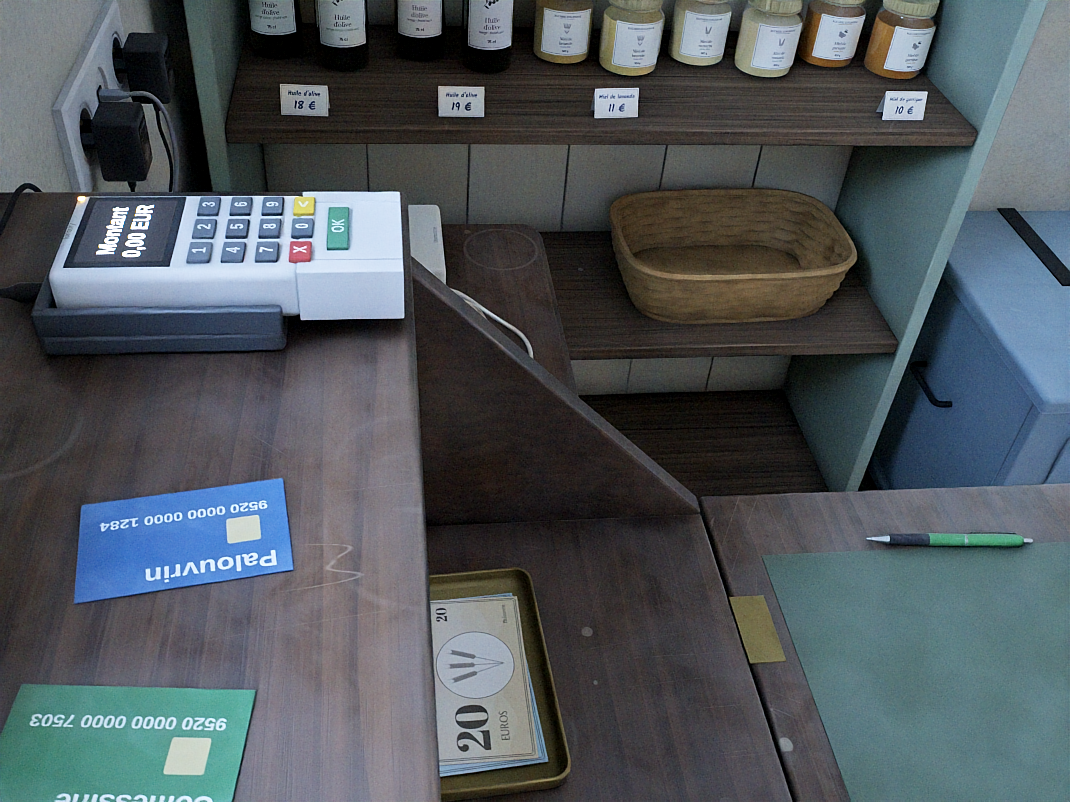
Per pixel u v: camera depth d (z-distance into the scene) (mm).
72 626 406
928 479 1711
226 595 422
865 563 838
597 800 671
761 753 704
